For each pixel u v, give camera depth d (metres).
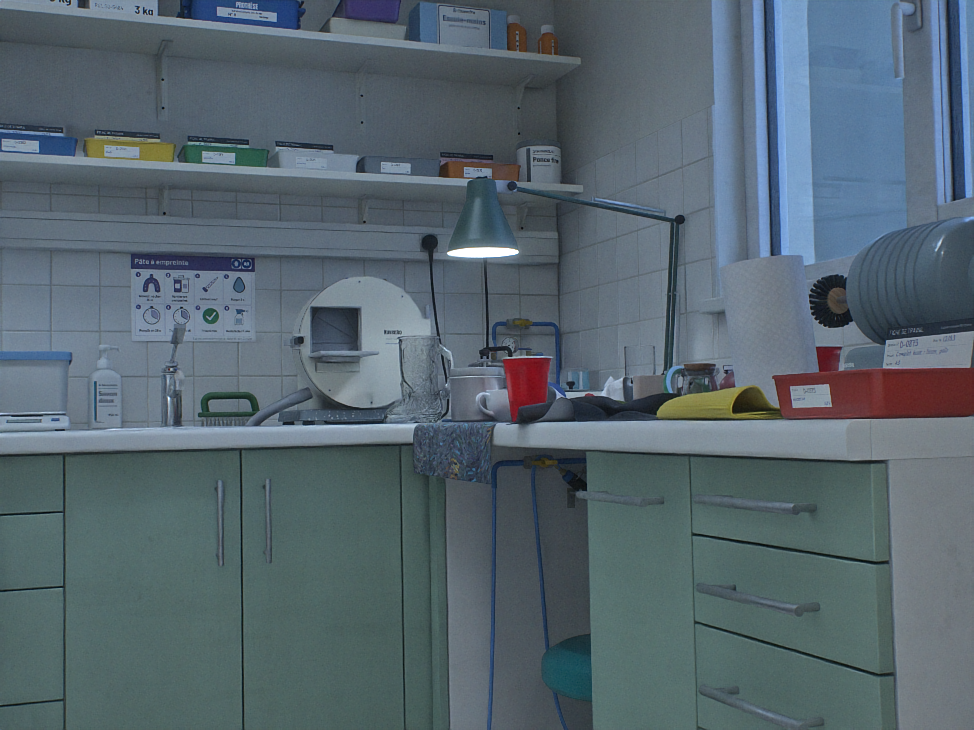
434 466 2.350
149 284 2.921
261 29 2.815
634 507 1.659
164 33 2.800
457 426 2.240
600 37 3.086
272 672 2.397
